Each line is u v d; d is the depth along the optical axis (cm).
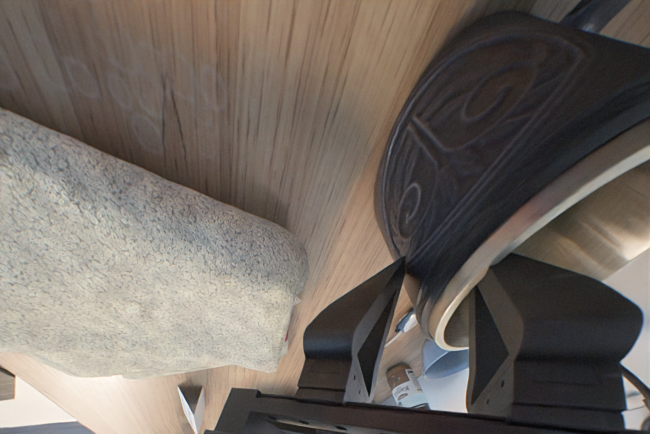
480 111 7.7
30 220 8.8
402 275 11.1
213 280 11.6
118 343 14.1
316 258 15.9
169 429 35.7
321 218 13.6
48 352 13.4
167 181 9.7
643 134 5.5
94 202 8.7
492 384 7.0
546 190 6.4
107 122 8.6
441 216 8.8
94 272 10.5
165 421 32.8
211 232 10.4
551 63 6.7
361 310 7.8
